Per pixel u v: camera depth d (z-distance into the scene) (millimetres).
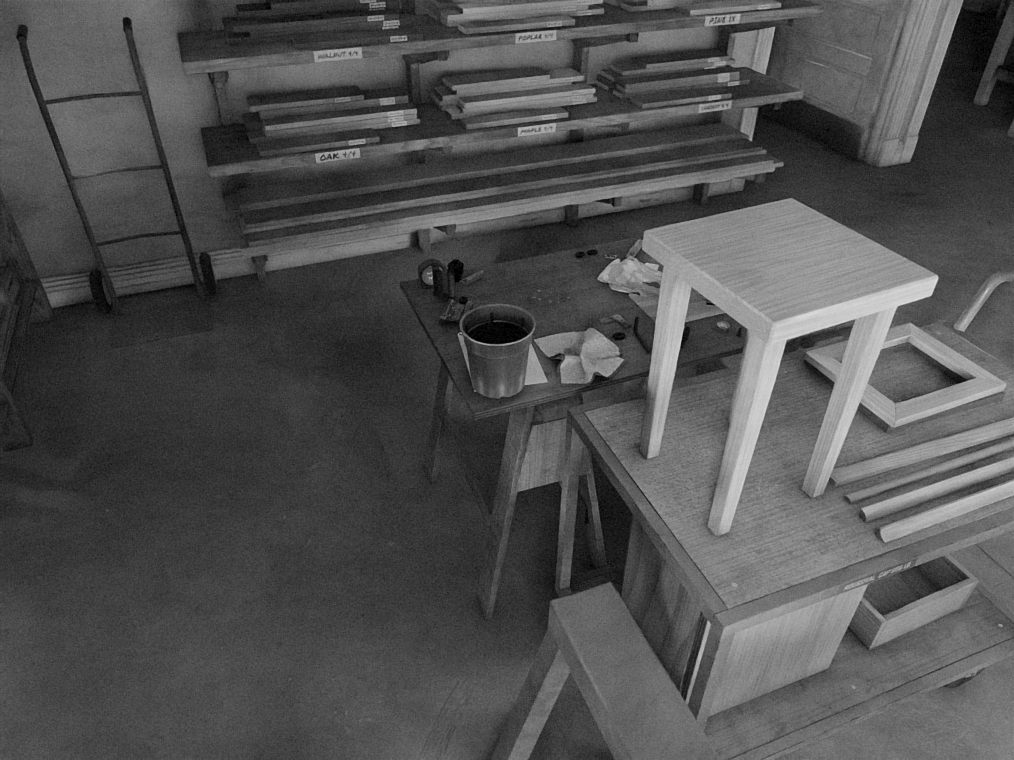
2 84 2821
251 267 3565
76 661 1941
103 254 3308
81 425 2692
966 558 2215
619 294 1993
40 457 2557
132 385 2881
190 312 3290
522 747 962
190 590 2119
